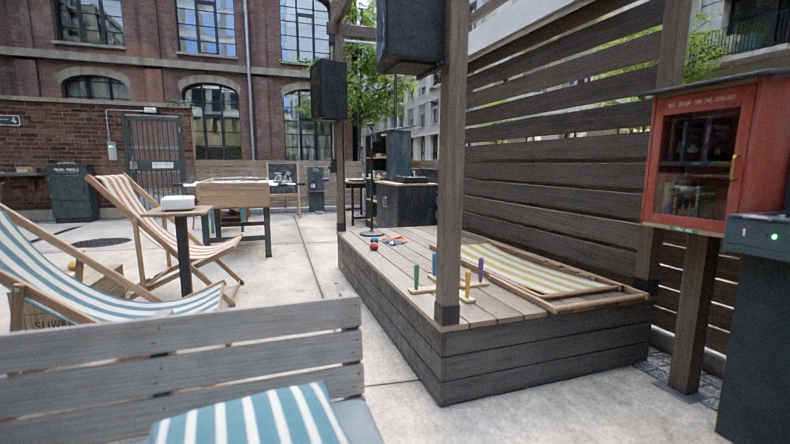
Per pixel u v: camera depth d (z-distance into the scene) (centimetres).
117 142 717.2
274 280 356.9
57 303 147.6
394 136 534.9
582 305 184.0
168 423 89.0
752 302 142.5
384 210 495.2
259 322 115.9
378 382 191.4
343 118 350.0
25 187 683.0
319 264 414.3
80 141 698.7
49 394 99.4
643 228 201.3
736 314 147.6
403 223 449.7
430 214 459.4
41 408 98.9
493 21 307.0
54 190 668.9
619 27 214.6
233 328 113.6
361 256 293.3
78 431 101.6
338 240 390.5
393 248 313.5
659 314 226.3
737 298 147.0
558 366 190.1
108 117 706.8
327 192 861.8
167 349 108.1
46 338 99.0
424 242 338.1
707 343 202.1
